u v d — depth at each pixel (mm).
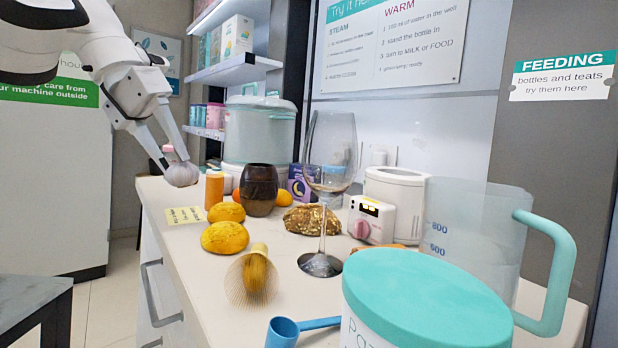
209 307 280
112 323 1364
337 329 263
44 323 452
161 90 440
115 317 1404
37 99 1431
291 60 969
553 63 377
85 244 1619
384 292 170
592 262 346
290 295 309
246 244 406
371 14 755
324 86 913
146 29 2219
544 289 372
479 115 538
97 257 1662
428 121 622
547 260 379
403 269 201
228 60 973
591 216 347
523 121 402
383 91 726
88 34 427
